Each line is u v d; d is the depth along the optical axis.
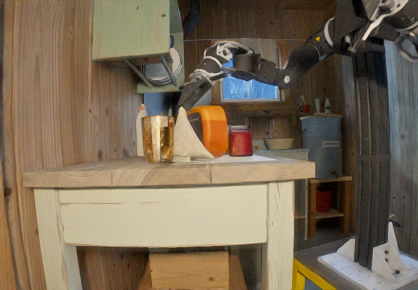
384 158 0.523
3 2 0.339
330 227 2.028
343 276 0.532
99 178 0.366
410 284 0.465
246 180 0.369
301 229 1.875
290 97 2.145
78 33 0.595
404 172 1.281
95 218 0.398
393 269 0.510
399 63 1.265
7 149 0.358
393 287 0.455
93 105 0.696
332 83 2.089
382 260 0.497
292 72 0.648
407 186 1.258
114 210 0.398
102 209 0.398
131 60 0.793
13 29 0.369
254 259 1.261
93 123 0.695
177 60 1.057
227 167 0.368
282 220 0.392
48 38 0.464
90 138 0.676
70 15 0.549
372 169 0.537
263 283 0.426
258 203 0.400
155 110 1.543
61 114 0.527
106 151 0.791
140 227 0.400
